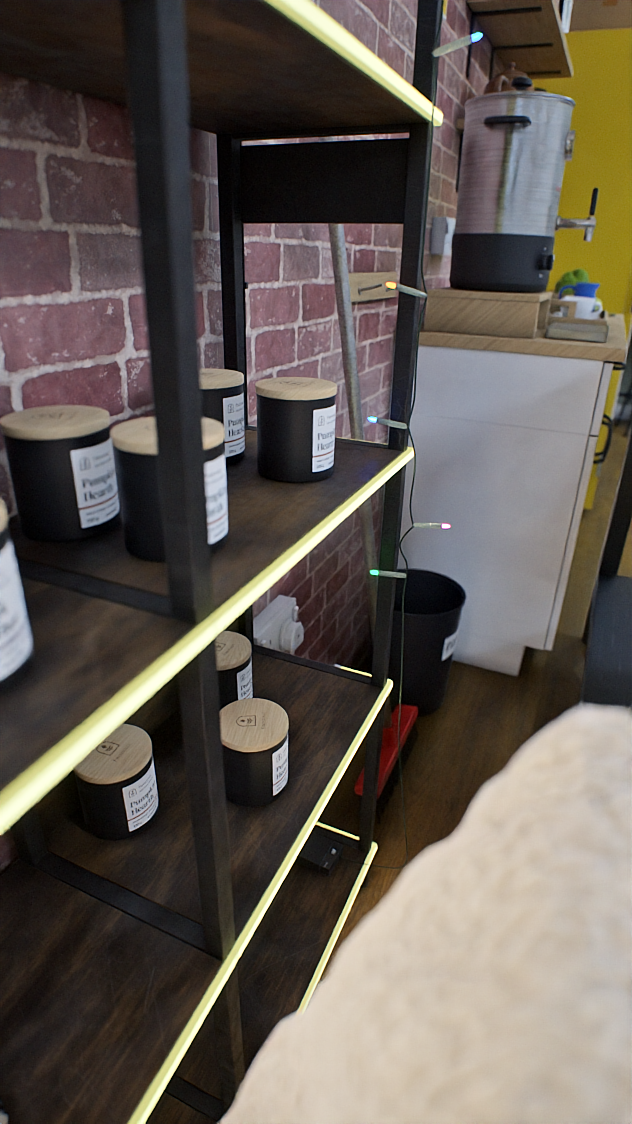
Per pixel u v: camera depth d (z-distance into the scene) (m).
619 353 1.276
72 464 0.471
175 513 0.361
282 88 0.491
